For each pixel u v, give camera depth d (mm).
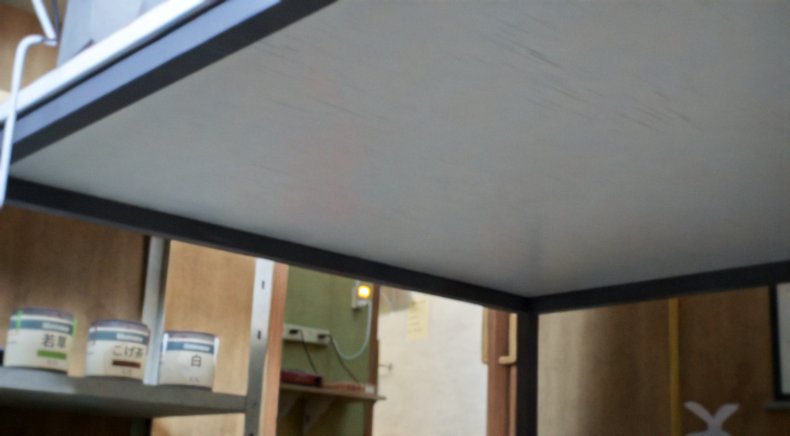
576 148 1317
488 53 1049
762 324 2701
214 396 1967
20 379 1728
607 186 1467
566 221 1657
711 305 2823
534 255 1893
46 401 1968
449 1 943
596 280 2080
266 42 1046
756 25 964
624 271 1990
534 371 2249
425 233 1771
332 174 1467
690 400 2813
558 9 950
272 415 2593
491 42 1024
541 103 1174
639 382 2945
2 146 1308
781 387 2617
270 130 1300
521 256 1905
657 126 1229
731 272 1919
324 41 1038
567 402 3120
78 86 1165
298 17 908
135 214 1669
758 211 1557
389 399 6346
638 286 2067
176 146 1376
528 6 946
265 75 1129
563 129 1252
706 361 2800
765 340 2686
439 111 1212
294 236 1831
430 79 1120
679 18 957
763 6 927
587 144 1300
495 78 1110
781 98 1130
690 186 1451
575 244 1801
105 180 1544
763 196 1482
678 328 2886
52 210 1587
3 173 1108
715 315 2808
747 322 2734
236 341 2565
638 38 1001
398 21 987
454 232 1756
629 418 2946
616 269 1976
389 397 6350
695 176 1407
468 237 1785
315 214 1681
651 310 2964
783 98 1130
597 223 1661
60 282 2288
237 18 928
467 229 1732
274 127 1289
